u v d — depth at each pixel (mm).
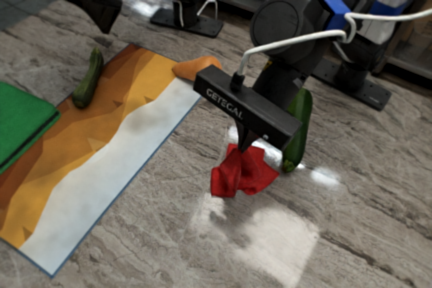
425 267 442
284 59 303
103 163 532
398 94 652
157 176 522
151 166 533
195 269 435
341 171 535
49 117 588
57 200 489
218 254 448
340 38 329
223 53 717
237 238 463
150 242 456
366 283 427
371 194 510
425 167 544
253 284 425
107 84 646
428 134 589
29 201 486
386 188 517
